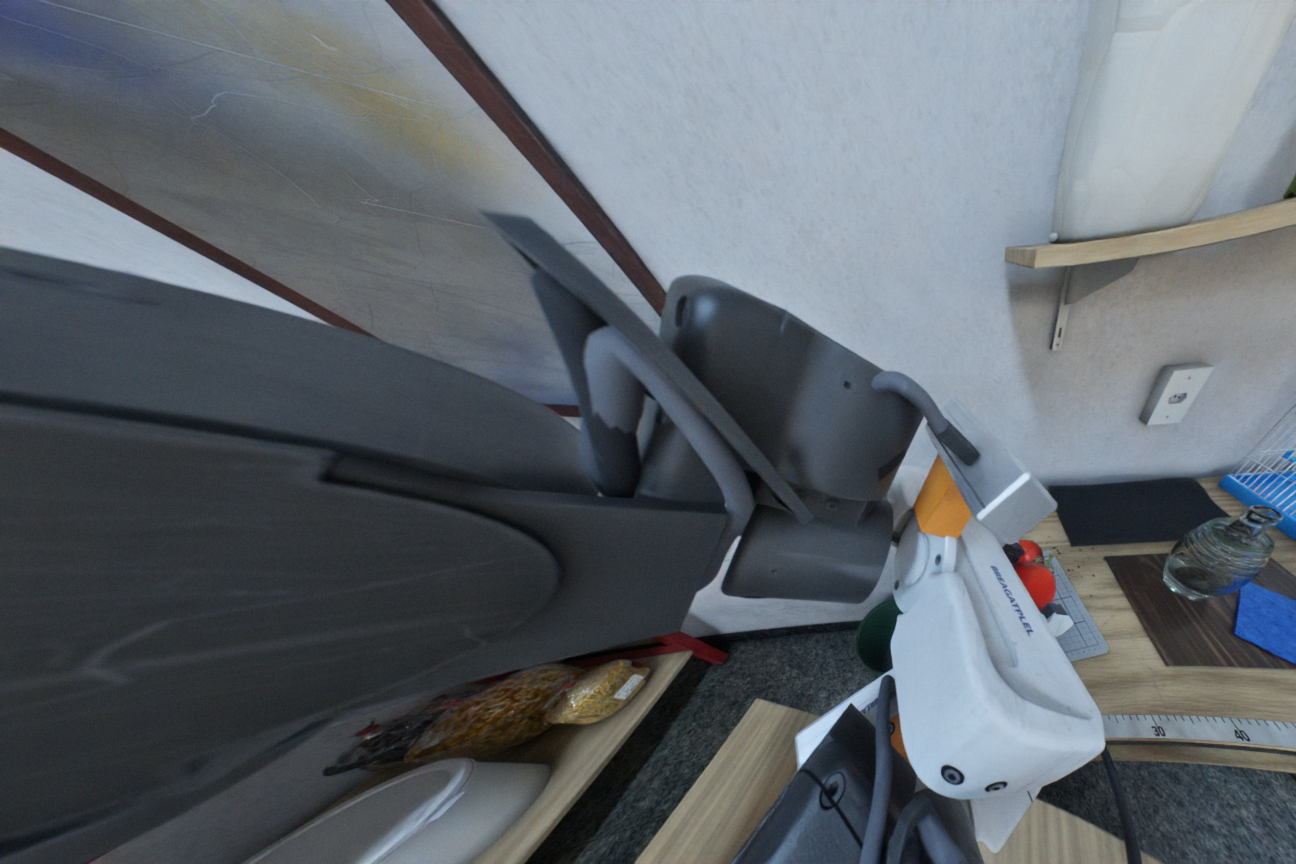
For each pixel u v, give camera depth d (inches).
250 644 2.24
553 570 2.62
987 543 7.35
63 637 2.05
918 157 15.90
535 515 2.46
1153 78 10.76
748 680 49.72
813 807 3.84
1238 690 17.16
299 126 16.55
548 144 16.18
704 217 17.19
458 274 18.94
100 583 2.00
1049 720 3.75
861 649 42.35
